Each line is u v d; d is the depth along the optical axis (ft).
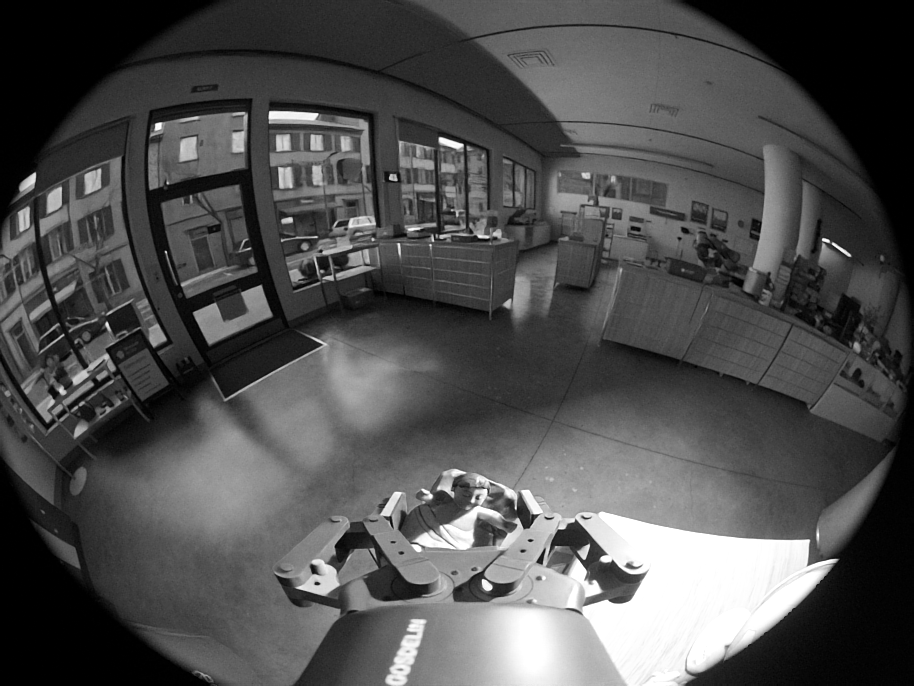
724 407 4.444
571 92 7.476
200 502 2.770
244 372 6.746
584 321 9.240
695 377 5.738
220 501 2.947
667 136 9.405
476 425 5.072
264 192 6.417
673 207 19.449
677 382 5.664
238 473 3.636
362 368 6.960
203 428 4.538
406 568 0.195
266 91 3.778
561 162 23.825
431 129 10.974
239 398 5.677
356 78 5.768
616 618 0.336
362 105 7.031
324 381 6.442
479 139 14.348
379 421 5.214
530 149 21.507
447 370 6.801
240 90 3.041
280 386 6.214
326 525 0.303
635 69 3.311
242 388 6.046
